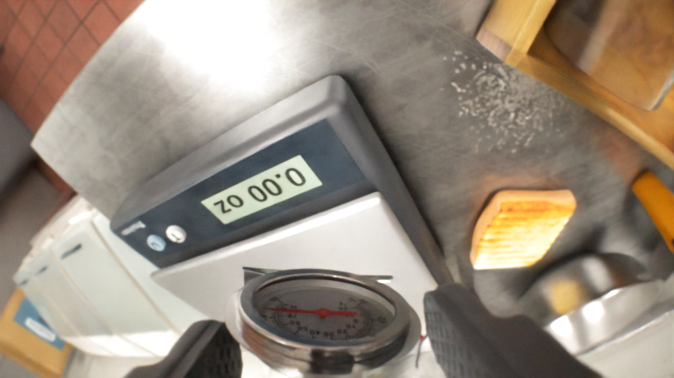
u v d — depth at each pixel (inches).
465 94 8.83
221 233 9.30
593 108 6.61
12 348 33.73
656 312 14.00
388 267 9.21
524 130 9.51
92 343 37.70
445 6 7.24
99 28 38.94
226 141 8.33
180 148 10.35
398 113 9.35
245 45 8.08
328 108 6.74
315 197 8.19
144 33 7.71
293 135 7.00
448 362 2.40
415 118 9.44
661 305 14.02
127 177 11.30
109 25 38.83
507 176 10.79
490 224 11.18
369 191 8.10
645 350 13.65
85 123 9.64
